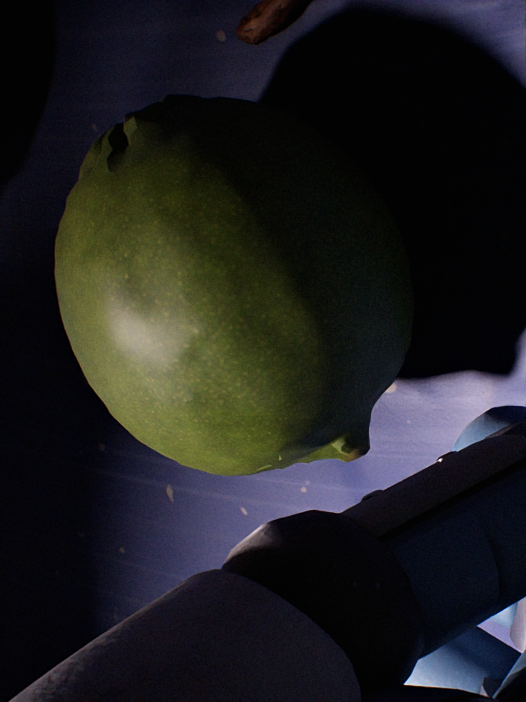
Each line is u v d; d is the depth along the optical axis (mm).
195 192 246
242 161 248
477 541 133
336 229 251
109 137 260
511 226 272
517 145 265
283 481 330
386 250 260
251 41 285
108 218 251
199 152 249
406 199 283
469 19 261
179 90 307
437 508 133
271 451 262
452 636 134
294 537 128
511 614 193
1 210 354
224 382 250
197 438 259
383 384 268
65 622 399
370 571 127
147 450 354
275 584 125
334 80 283
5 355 373
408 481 137
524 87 259
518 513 135
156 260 246
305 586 125
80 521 379
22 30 328
